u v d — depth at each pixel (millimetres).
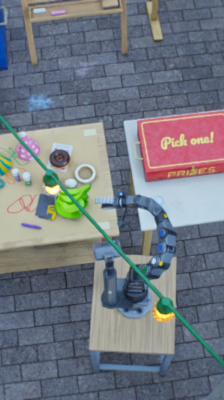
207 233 3861
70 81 4315
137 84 4297
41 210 3167
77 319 3660
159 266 2469
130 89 4282
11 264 3586
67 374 3534
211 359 3555
